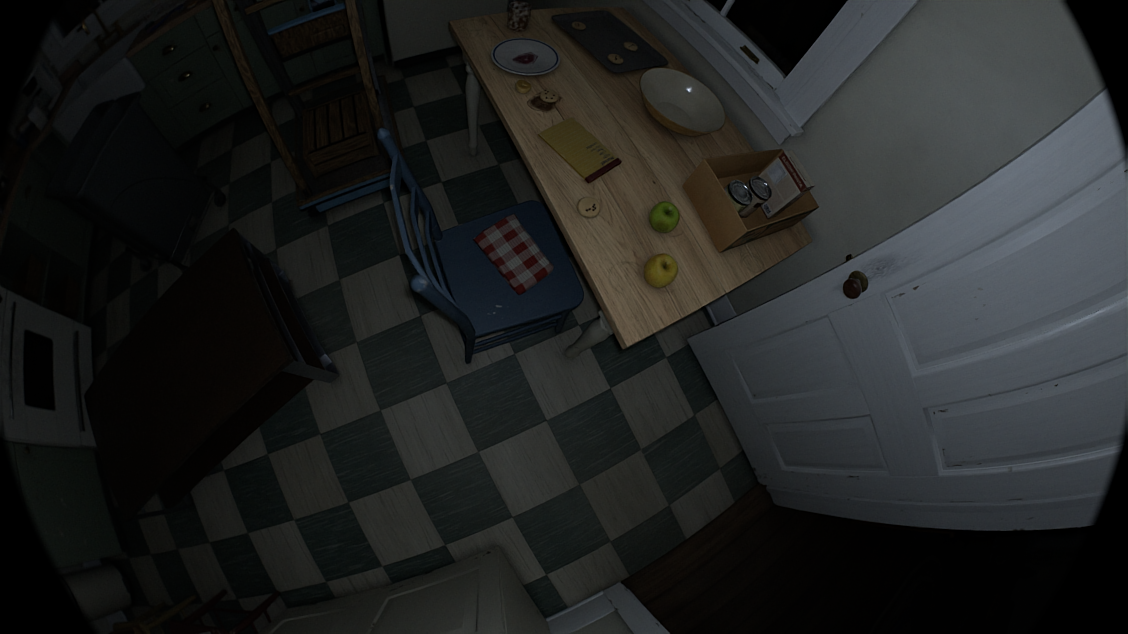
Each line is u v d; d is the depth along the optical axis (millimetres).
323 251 1442
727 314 1598
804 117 873
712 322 1700
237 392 804
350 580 1003
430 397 1348
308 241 1440
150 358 725
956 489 504
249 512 982
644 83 997
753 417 1360
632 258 850
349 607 849
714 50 1050
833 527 1440
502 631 586
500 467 1311
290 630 653
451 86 1901
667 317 818
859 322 777
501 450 1335
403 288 1469
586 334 1129
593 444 1409
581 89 1023
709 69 1132
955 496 505
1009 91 280
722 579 1272
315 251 1434
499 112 946
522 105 954
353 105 1364
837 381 913
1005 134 337
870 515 869
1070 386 200
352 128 1311
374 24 1560
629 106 1036
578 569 1213
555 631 1002
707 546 1320
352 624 709
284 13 1154
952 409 535
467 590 855
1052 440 230
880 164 717
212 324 842
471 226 1131
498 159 1774
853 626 1197
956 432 520
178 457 660
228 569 833
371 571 1043
